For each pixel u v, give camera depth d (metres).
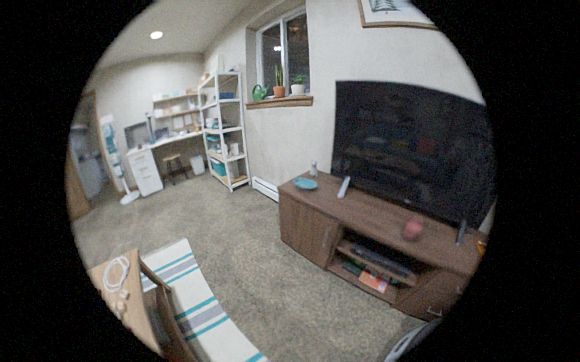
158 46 1.175
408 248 0.389
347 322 0.505
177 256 0.914
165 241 1.037
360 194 0.759
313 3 0.558
